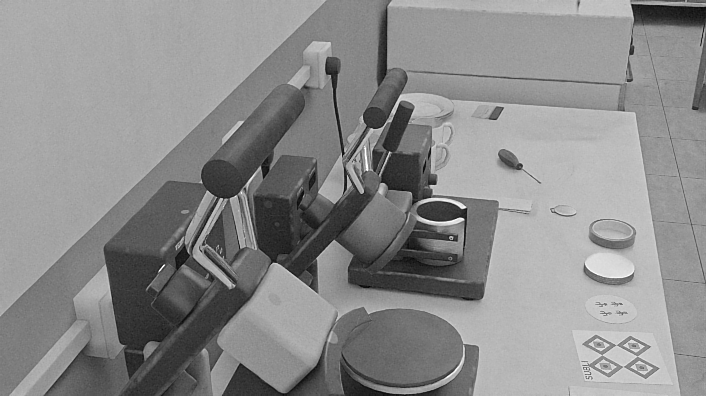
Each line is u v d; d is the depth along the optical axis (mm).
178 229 842
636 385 1373
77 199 963
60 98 910
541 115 2410
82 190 972
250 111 1502
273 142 627
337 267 1702
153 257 806
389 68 2587
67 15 909
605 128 2319
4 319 850
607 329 1507
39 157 882
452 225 1569
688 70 5148
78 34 933
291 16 1685
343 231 1176
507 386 1374
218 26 1321
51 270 924
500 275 1668
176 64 1185
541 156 2163
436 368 1229
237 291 674
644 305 1571
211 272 654
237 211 711
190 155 1262
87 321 981
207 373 829
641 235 1800
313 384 677
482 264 1611
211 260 645
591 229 1786
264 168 1425
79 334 964
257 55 1510
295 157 1424
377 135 2061
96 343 997
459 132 2309
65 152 929
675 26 5982
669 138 4242
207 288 715
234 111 1424
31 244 883
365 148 1184
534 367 1416
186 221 857
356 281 1616
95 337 993
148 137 1122
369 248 1165
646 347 1458
